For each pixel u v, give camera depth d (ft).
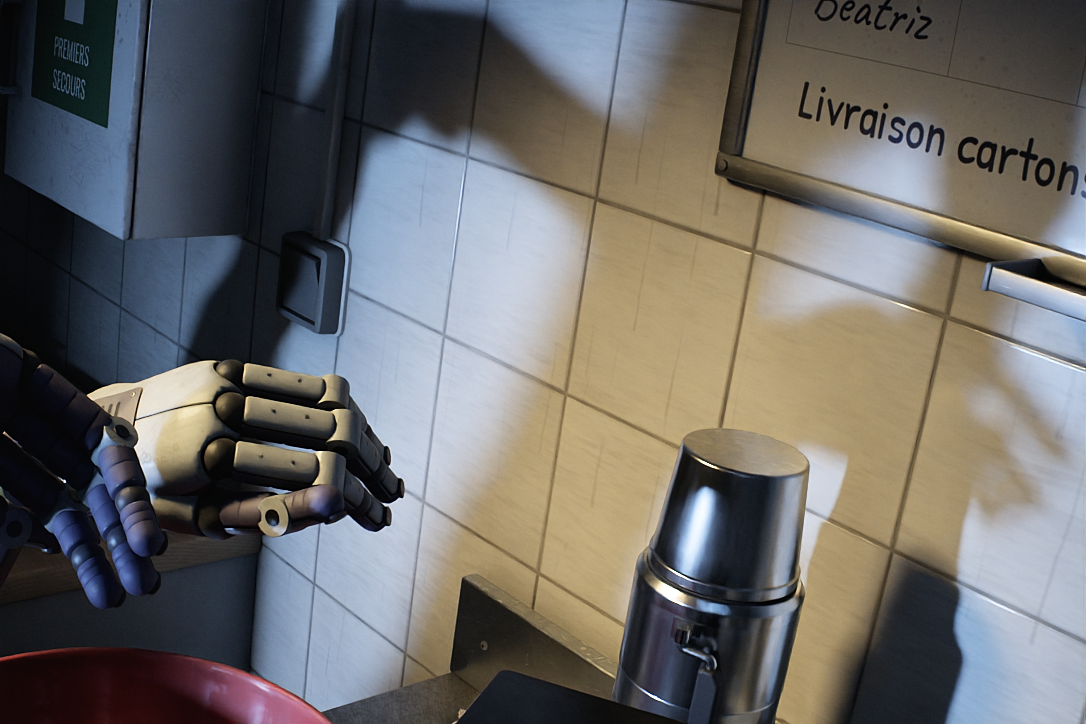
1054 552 2.488
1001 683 2.591
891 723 2.792
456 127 3.666
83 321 5.562
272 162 4.362
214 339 4.741
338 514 1.980
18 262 6.056
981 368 2.575
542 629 3.444
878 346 2.746
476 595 3.623
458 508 3.805
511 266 3.551
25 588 4.034
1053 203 2.411
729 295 3.025
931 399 2.664
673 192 3.119
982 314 2.563
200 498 2.071
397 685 4.107
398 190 3.879
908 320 2.688
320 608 4.388
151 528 1.789
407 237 3.867
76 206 4.433
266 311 4.466
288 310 4.224
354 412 2.124
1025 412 2.512
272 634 4.634
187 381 2.097
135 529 1.785
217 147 4.328
